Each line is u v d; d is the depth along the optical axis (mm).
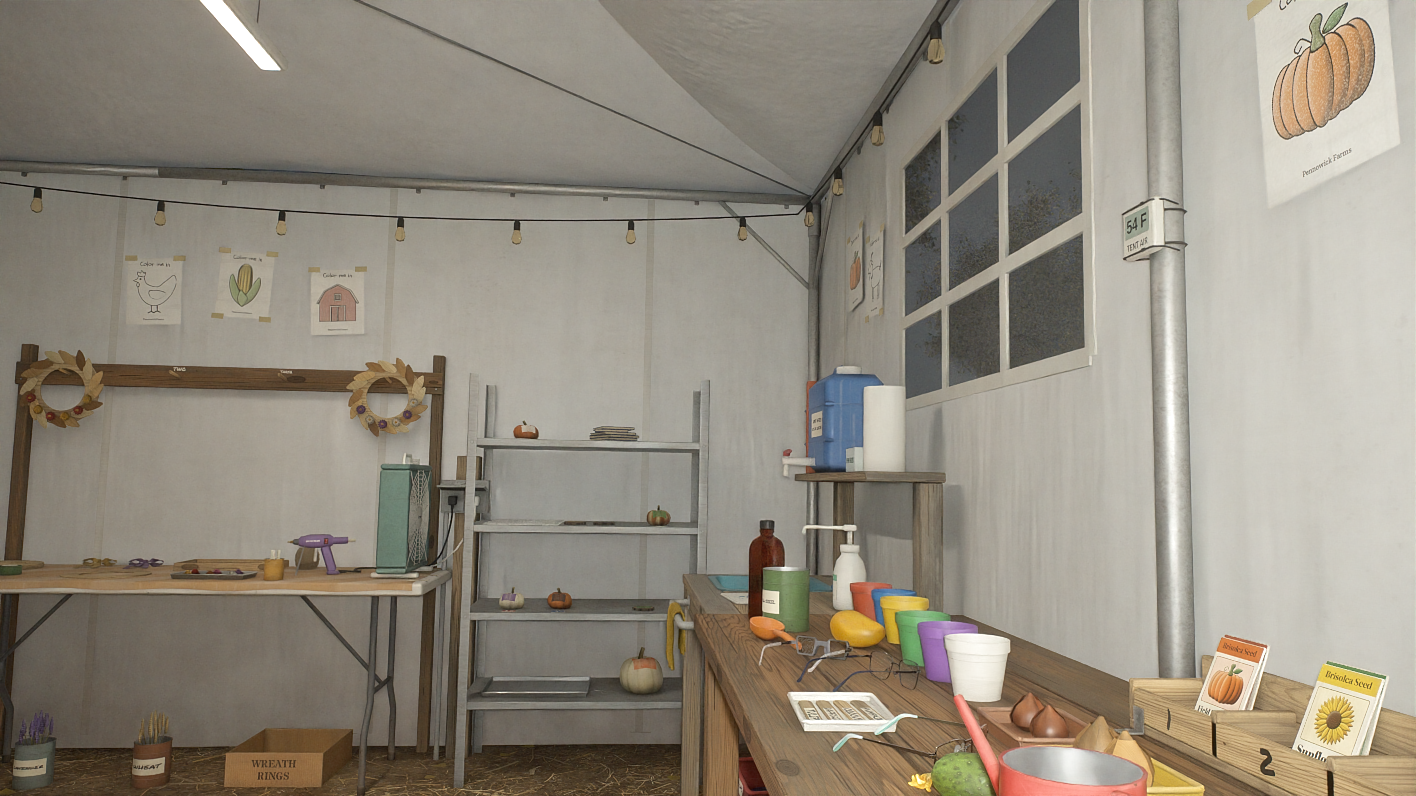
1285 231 1224
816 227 4229
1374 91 1070
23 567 3586
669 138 3851
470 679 3866
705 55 3230
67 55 3339
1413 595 1009
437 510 3985
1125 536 1604
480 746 3914
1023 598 2001
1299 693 1018
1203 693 1143
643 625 4063
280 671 3927
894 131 3082
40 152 3918
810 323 4201
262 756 3442
